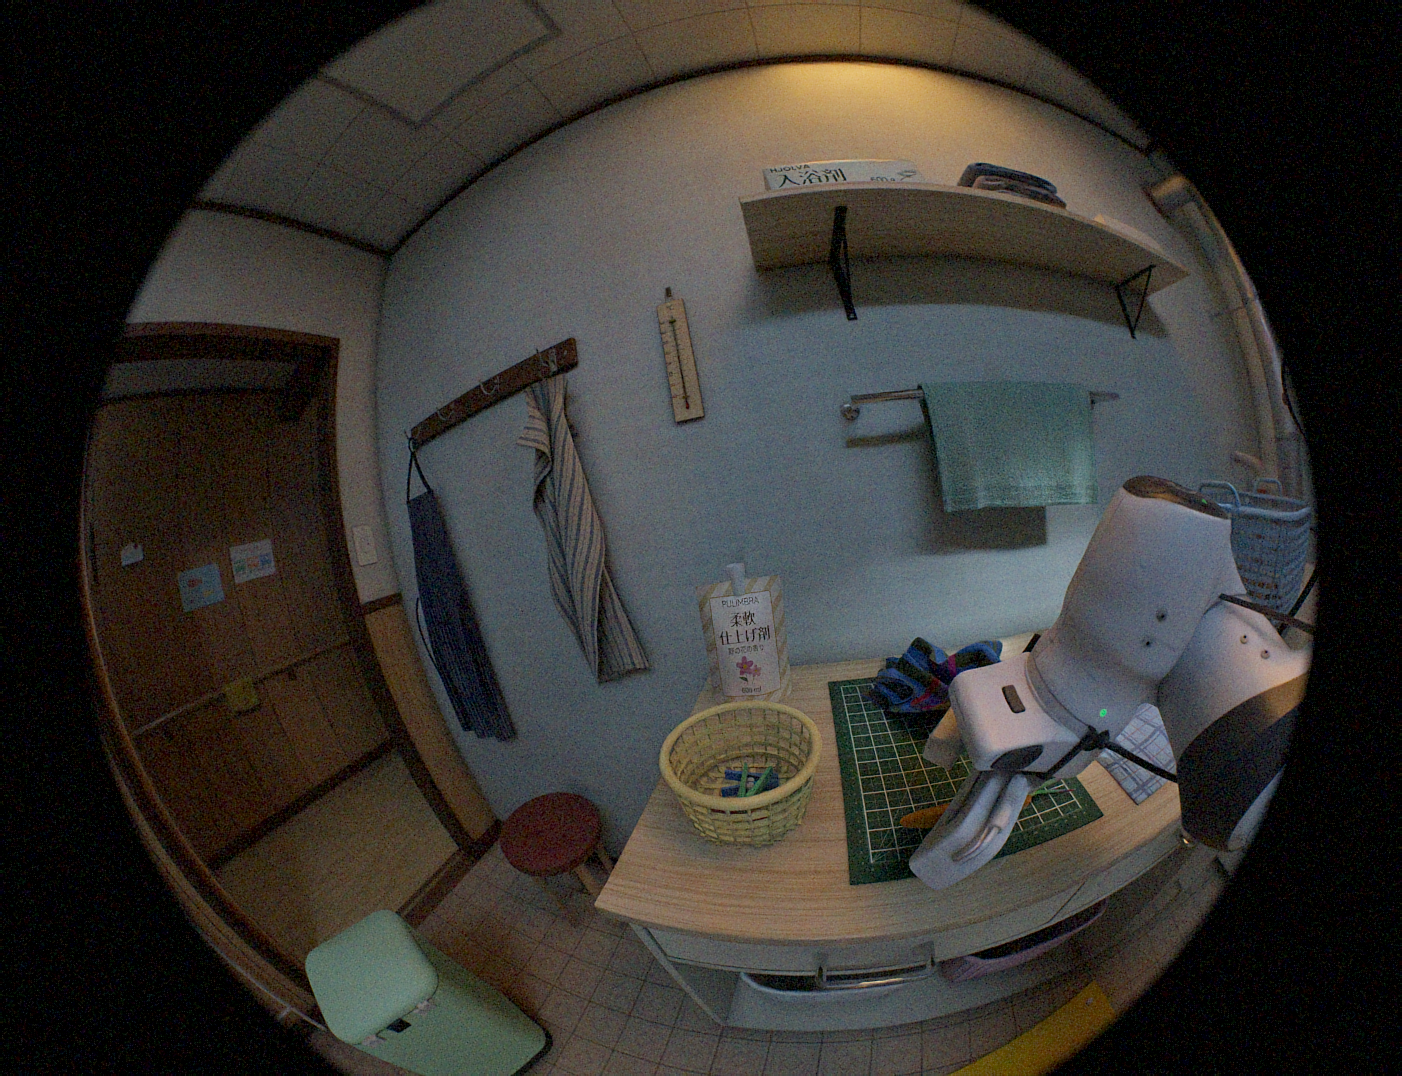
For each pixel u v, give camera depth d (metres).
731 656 0.514
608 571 0.689
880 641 0.579
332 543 0.732
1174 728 0.054
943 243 0.358
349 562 0.744
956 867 0.127
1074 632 0.117
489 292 0.636
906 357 0.471
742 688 0.518
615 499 0.655
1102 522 0.107
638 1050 0.283
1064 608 0.132
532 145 0.506
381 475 0.858
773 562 0.603
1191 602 0.051
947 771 0.284
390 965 0.175
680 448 0.604
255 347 0.355
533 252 0.587
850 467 0.538
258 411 0.873
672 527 0.637
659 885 0.235
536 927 0.660
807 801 0.284
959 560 0.514
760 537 0.600
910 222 0.325
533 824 0.708
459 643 0.784
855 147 0.362
